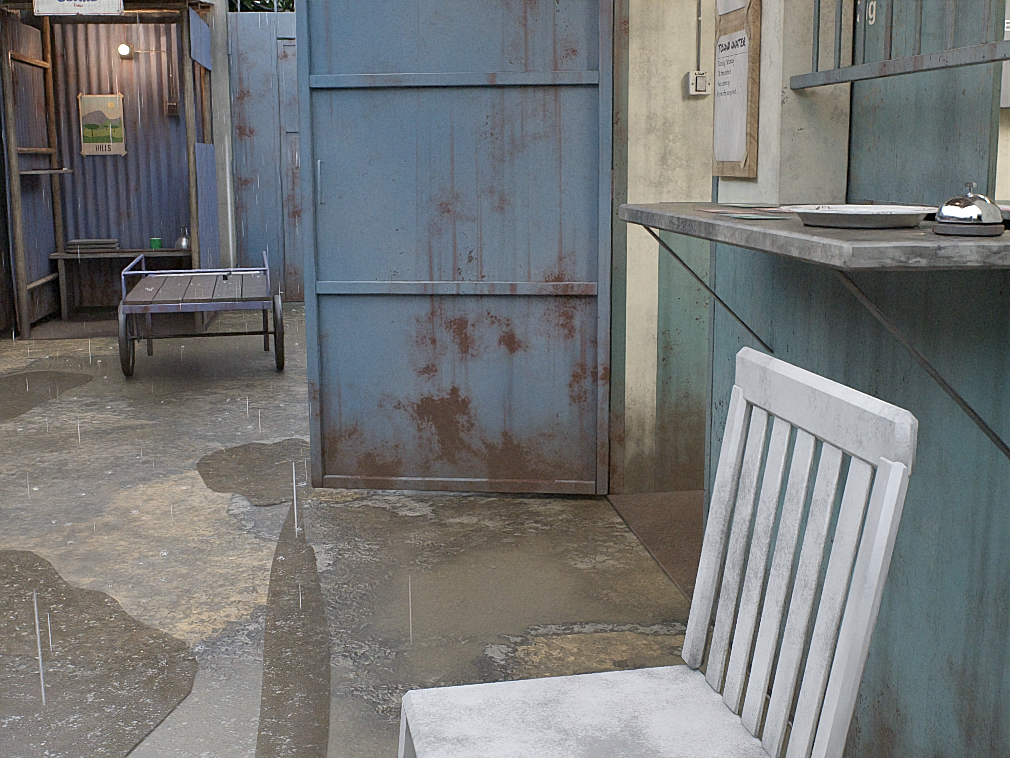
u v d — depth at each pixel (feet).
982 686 5.321
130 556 10.910
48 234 26.904
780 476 4.513
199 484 13.329
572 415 12.561
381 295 12.528
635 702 4.775
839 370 6.786
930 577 5.785
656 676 5.013
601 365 12.349
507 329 12.459
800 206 5.518
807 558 4.217
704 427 12.776
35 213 25.644
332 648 8.860
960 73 6.315
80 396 18.352
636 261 12.332
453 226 12.312
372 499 12.730
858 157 7.611
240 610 9.596
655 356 12.553
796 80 7.435
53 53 26.849
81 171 27.464
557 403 12.553
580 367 12.455
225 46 27.462
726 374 8.786
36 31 26.114
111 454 14.698
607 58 11.759
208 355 22.062
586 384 12.483
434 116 12.119
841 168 7.702
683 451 12.792
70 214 27.582
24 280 23.977
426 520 11.985
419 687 8.197
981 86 6.112
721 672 4.830
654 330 12.499
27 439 15.506
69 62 26.903
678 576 10.254
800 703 4.140
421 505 12.495
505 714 4.680
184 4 22.512
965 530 5.441
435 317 12.513
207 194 25.843
